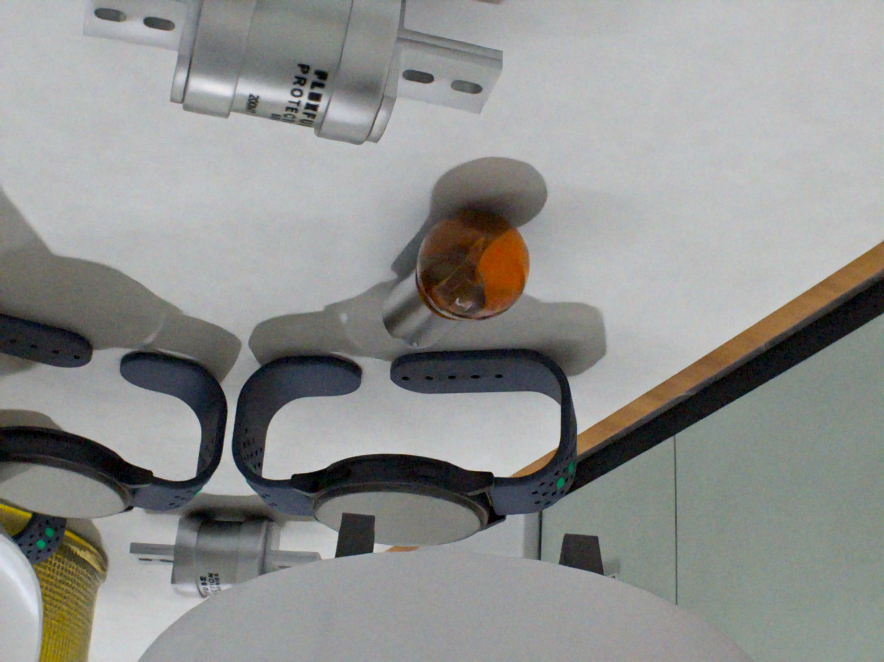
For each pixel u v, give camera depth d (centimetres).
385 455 30.2
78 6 21.8
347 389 34.1
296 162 25.7
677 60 22.3
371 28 19.1
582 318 30.6
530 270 28.8
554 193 26.2
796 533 195.6
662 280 28.9
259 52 19.0
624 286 29.2
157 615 57.0
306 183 26.4
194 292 30.6
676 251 27.8
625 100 23.4
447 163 25.5
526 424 36.1
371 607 11.7
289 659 11.1
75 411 37.3
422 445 37.8
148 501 33.0
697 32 21.6
